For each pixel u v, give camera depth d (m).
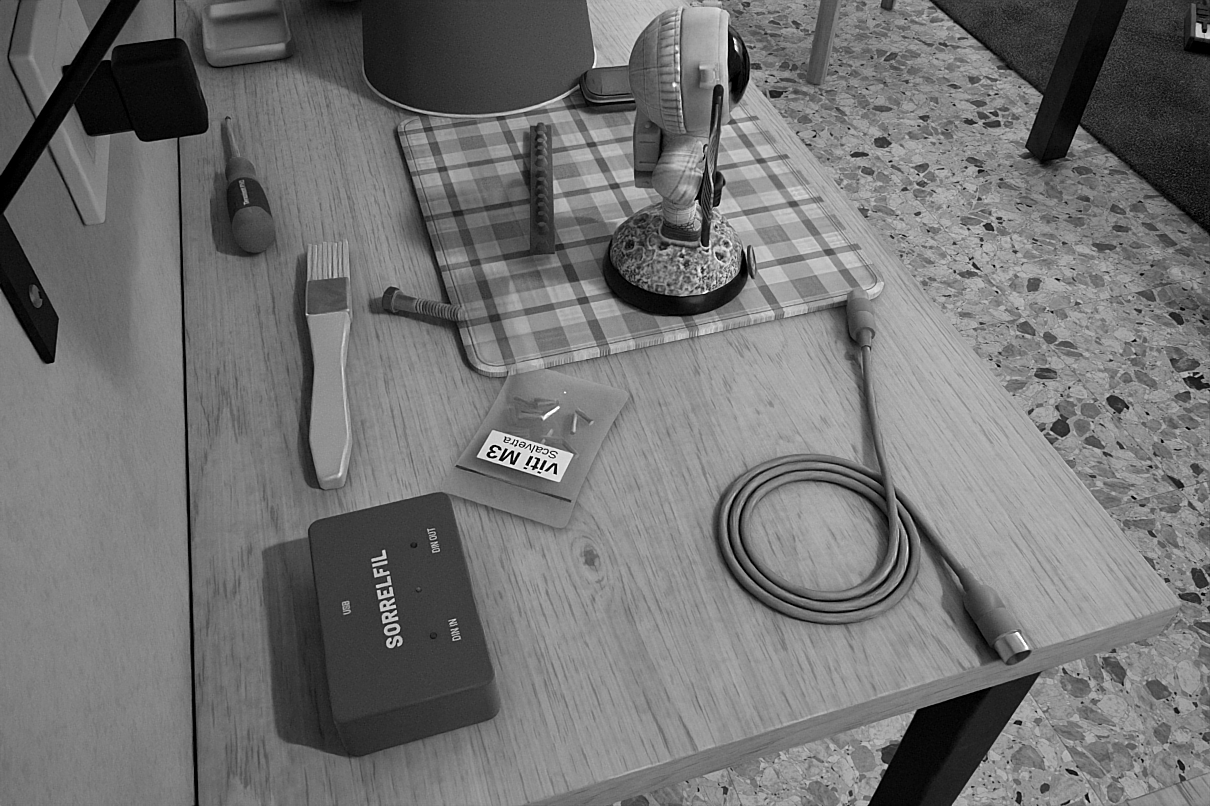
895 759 0.656
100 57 0.281
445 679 0.398
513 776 0.406
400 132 0.734
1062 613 0.460
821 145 2.093
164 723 0.383
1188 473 1.479
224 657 0.442
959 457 0.525
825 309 0.607
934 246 1.856
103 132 0.428
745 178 0.695
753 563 0.475
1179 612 1.314
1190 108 2.182
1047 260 1.829
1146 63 2.322
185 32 0.850
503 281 0.616
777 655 0.444
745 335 0.590
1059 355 1.654
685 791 1.146
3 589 0.265
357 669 0.401
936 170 2.031
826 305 0.604
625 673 0.438
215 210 0.673
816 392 0.558
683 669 0.439
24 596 0.278
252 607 0.460
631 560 0.479
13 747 0.251
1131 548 0.485
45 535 0.304
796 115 2.176
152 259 0.554
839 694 0.431
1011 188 1.988
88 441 0.367
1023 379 1.614
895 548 0.478
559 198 0.677
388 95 0.762
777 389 0.559
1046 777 1.160
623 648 0.446
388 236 0.654
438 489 0.508
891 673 0.438
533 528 0.492
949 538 0.489
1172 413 1.564
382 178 0.701
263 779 0.404
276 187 0.692
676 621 0.456
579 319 0.592
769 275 0.621
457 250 0.637
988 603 0.446
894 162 2.050
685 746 0.415
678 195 0.532
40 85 0.380
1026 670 0.463
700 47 0.481
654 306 0.589
